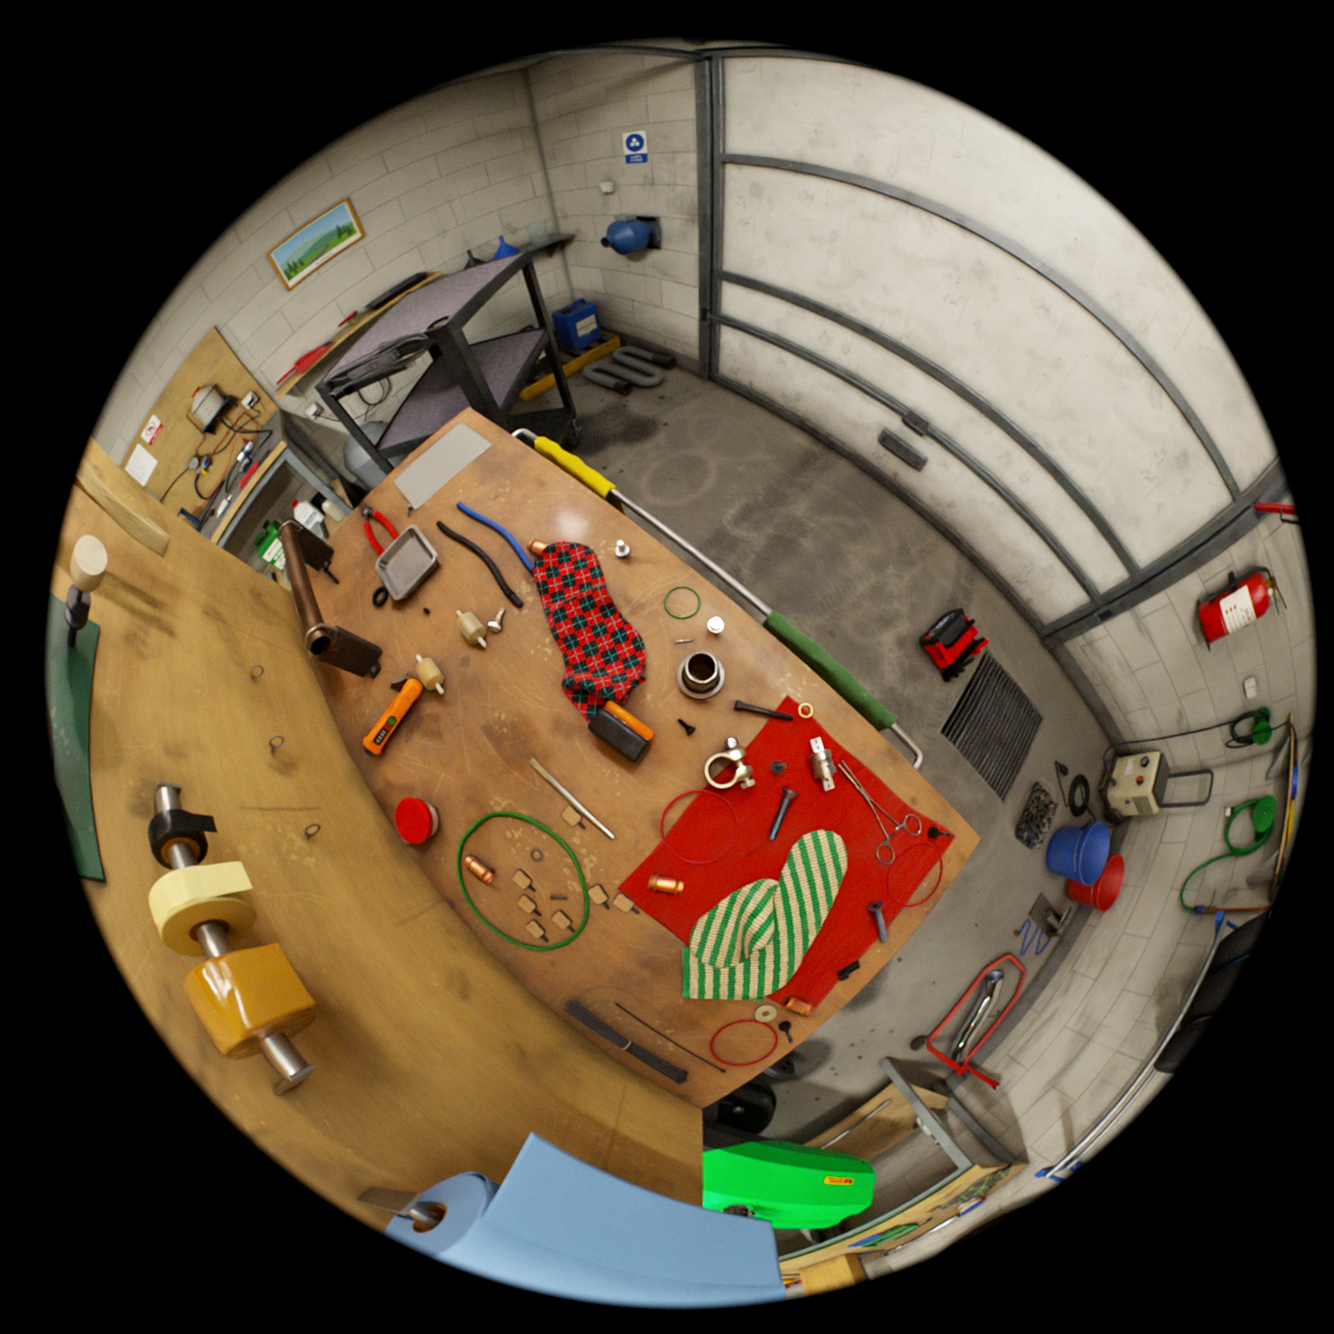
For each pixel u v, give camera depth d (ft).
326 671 1.774
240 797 0.743
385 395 4.779
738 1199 1.046
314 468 4.547
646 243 3.587
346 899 0.941
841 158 1.197
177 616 0.697
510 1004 1.172
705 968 1.367
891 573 5.031
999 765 4.306
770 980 1.329
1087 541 3.046
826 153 1.206
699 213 2.852
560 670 1.726
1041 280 1.162
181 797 0.449
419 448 2.190
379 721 1.592
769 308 4.066
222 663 0.960
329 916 0.805
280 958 0.328
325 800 1.221
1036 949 3.430
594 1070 1.086
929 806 1.517
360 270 2.285
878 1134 2.311
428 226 2.406
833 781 1.568
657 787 1.590
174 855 0.246
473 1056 0.776
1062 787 4.108
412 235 2.372
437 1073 0.600
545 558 1.803
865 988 3.640
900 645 4.764
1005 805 4.139
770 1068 2.906
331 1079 0.288
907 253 2.062
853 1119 2.506
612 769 1.613
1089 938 2.787
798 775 1.581
